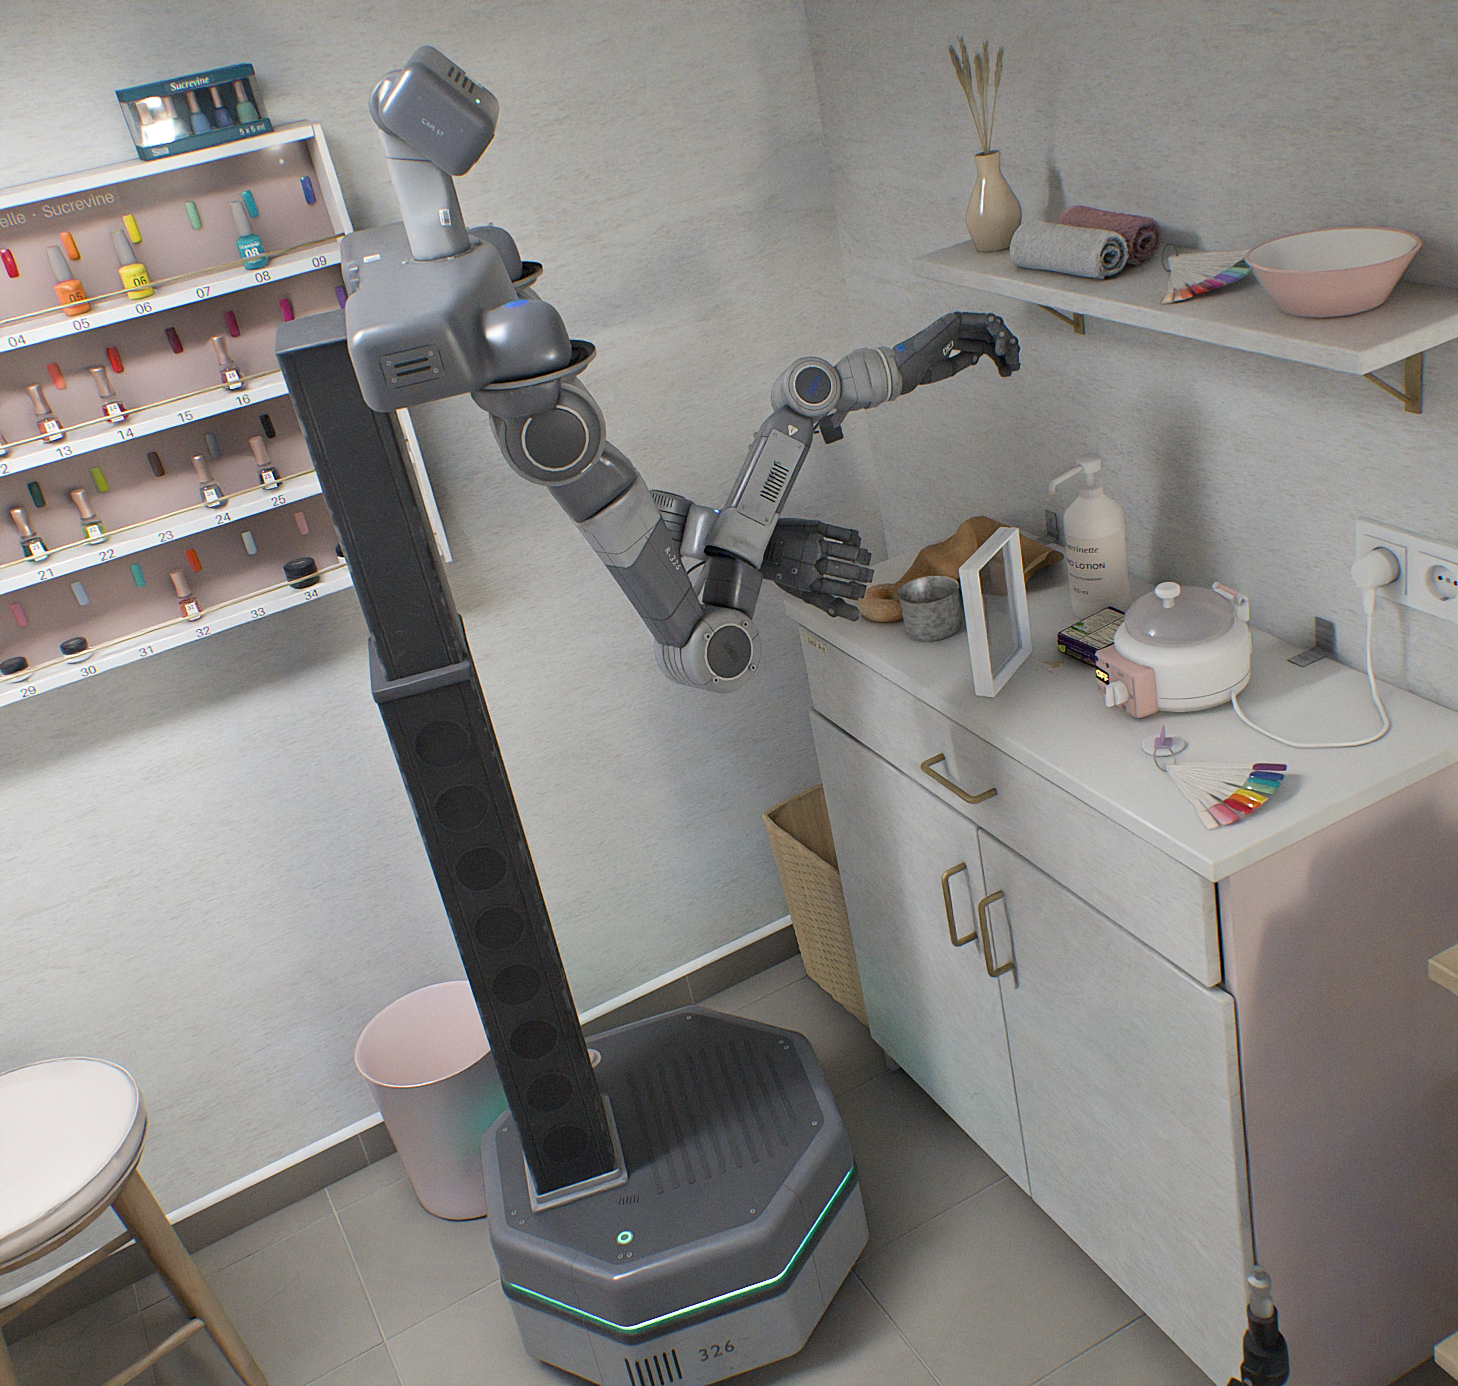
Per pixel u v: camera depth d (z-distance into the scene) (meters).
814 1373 2.160
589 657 2.553
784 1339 2.134
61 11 1.945
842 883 2.462
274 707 2.343
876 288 2.462
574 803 2.631
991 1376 2.109
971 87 1.891
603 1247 2.083
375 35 2.107
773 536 1.768
